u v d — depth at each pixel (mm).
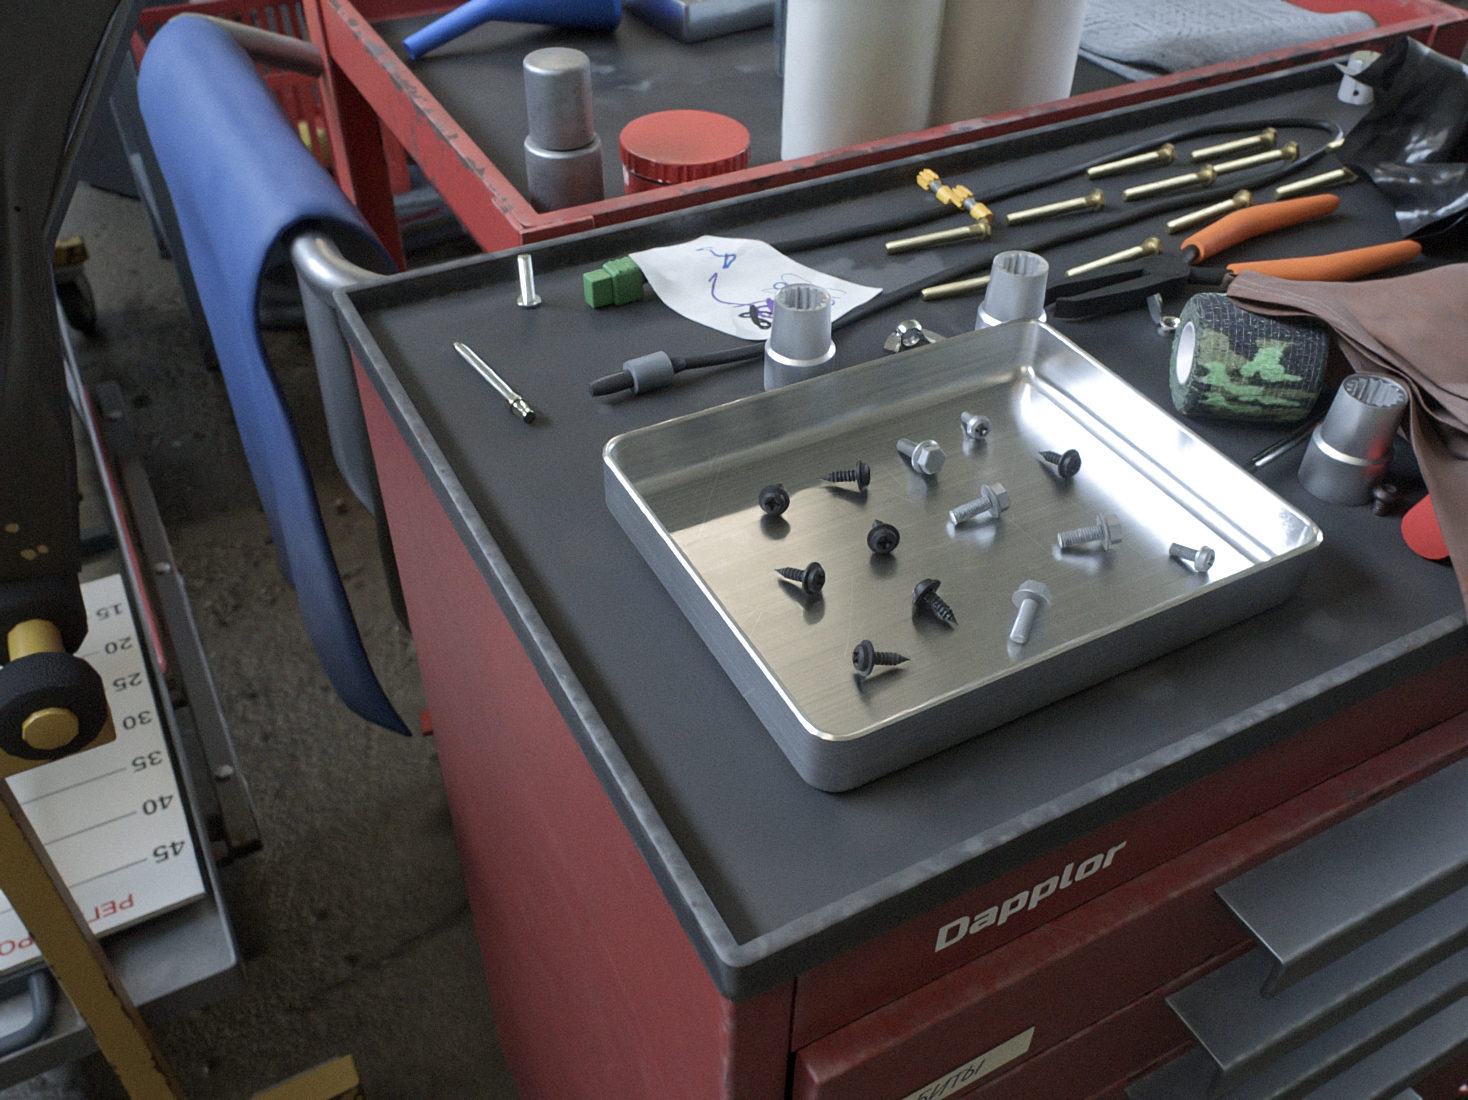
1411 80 680
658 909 403
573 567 476
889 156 730
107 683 1126
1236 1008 507
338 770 1473
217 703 1422
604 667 438
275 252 2311
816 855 382
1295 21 905
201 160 749
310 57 947
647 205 673
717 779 403
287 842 1399
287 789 1452
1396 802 490
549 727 470
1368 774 487
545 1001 721
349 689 937
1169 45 875
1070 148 759
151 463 1894
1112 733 420
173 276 2301
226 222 705
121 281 2285
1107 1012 485
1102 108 787
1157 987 502
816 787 396
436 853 1390
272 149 707
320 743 1502
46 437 605
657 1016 456
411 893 1352
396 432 574
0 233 538
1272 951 442
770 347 551
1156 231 682
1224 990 512
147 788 1042
